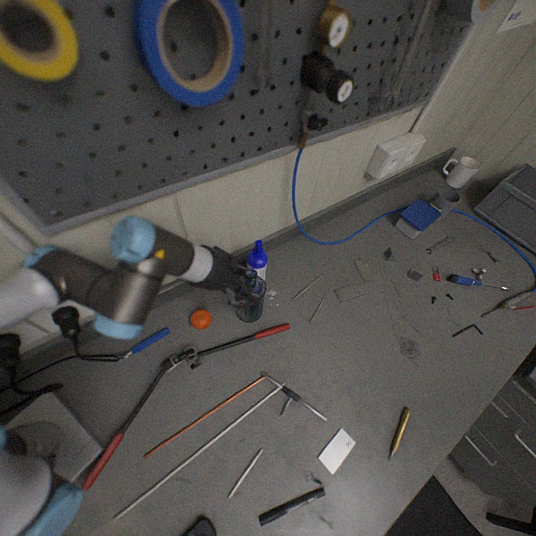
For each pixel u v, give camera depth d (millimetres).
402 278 830
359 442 582
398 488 546
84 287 349
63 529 367
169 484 511
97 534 466
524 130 962
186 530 480
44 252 366
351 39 437
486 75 854
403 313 765
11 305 307
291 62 405
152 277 359
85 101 295
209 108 383
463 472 1349
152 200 465
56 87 273
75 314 459
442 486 1300
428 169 1141
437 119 881
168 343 651
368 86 545
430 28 524
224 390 609
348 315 743
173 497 502
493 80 911
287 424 586
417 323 752
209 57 335
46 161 315
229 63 303
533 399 814
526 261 923
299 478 538
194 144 411
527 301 834
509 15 681
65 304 451
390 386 652
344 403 621
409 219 881
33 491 313
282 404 606
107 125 324
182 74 331
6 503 278
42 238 400
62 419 534
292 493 524
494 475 1107
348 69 479
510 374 701
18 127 279
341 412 610
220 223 620
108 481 504
